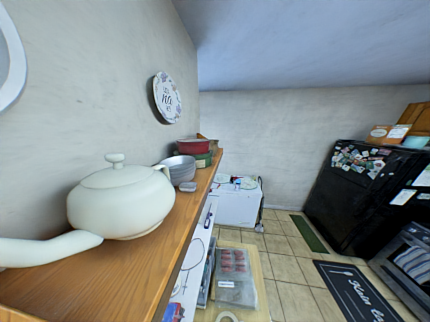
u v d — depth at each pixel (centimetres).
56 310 11.5
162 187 17.9
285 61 86.6
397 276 115.0
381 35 61.0
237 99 166.9
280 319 103.2
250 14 49.5
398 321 101.7
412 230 106.0
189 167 35.0
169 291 15.6
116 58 26.2
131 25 29.1
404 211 113.8
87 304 11.9
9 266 9.4
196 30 58.1
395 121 152.5
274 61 86.7
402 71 102.4
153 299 12.2
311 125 167.7
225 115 178.0
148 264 15.3
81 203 13.6
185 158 43.6
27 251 9.9
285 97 158.1
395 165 101.4
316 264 143.1
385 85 139.4
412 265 101.1
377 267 130.7
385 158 108.3
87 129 22.1
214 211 96.2
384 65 92.1
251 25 55.0
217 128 187.8
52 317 11.1
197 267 58.6
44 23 16.3
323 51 74.6
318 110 159.1
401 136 116.6
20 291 12.8
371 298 115.1
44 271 14.5
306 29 57.3
